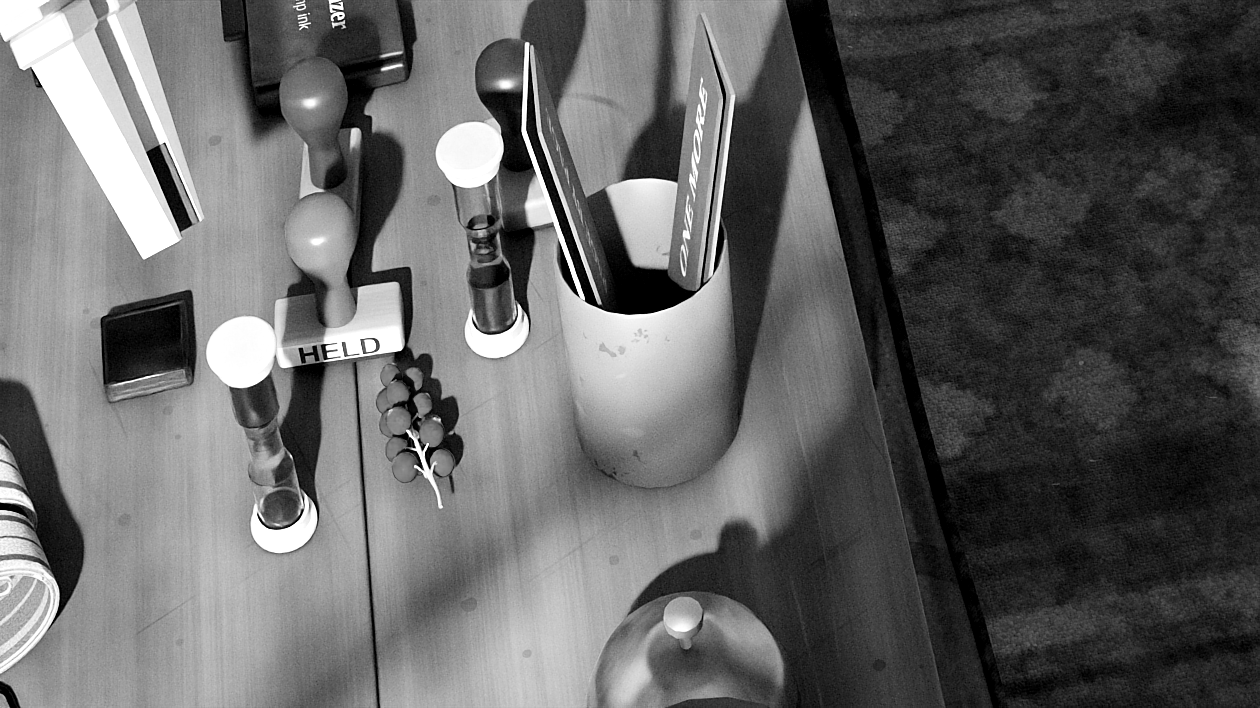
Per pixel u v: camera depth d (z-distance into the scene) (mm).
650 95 1297
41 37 1047
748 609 1055
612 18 1334
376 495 1158
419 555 1136
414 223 1258
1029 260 2499
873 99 2652
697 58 1067
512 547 1134
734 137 1274
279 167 1291
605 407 1121
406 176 1278
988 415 2388
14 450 1194
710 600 1054
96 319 1239
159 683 1106
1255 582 2247
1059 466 2344
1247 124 2584
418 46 1335
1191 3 2698
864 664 1080
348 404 1192
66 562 1151
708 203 1065
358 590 1127
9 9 1035
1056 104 2624
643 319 1081
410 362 1204
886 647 1084
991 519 2316
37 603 1118
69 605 1136
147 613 1130
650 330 1085
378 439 1178
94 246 1269
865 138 2619
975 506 2326
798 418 1163
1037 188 2556
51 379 1219
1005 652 2228
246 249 1258
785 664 1043
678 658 1027
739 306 1206
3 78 1352
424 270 1239
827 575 1109
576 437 1168
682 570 1118
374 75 1311
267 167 1291
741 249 1228
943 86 2655
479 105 1304
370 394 1195
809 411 1165
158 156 1101
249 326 1086
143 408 1202
